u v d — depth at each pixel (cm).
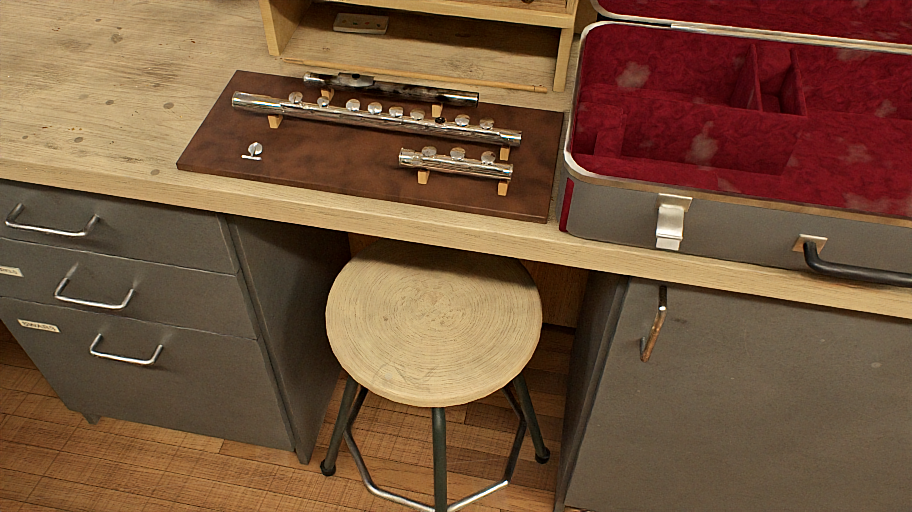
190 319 120.3
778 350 97.1
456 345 112.4
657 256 84.4
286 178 90.5
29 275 119.9
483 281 120.5
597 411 116.8
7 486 155.9
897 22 97.5
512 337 113.4
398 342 112.6
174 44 110.9
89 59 108.1
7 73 105.7
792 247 79.6
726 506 131.4
